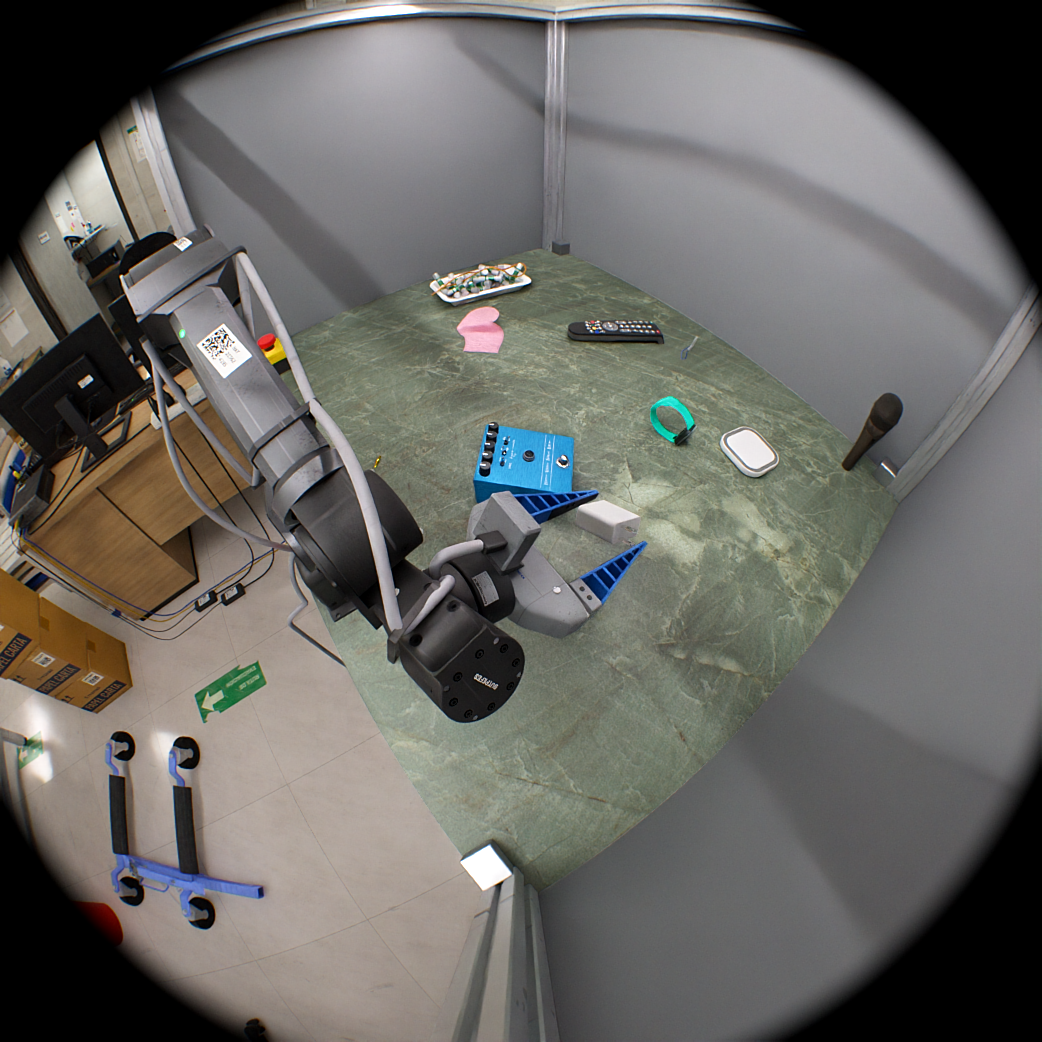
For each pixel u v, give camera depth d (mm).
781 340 682
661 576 516
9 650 676
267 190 558
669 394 699
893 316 448
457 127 656
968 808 63
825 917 79
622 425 655
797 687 362
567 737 418
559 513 394
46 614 873
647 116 566
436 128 637
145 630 1363
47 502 804
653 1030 74
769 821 181
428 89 548
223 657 1327
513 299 882
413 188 737
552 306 862
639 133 613
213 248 206
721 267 698
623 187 753
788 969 68
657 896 188
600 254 956
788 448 636
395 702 439
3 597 671
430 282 950
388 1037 618
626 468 608
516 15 429
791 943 79
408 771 398
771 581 506
